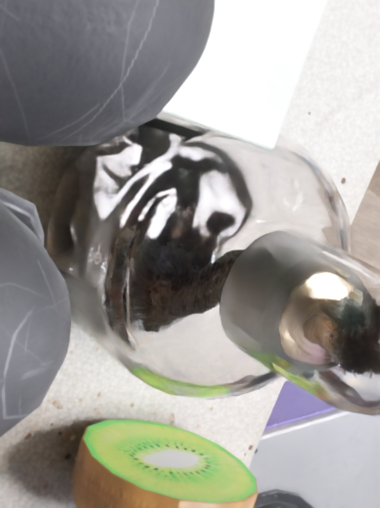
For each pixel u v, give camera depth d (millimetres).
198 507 262
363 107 320
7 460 291
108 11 62
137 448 286
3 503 295
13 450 291
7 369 75
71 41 62
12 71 63
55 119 67
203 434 327
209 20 72
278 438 1210
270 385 336
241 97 203
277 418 1231
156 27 65
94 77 64
